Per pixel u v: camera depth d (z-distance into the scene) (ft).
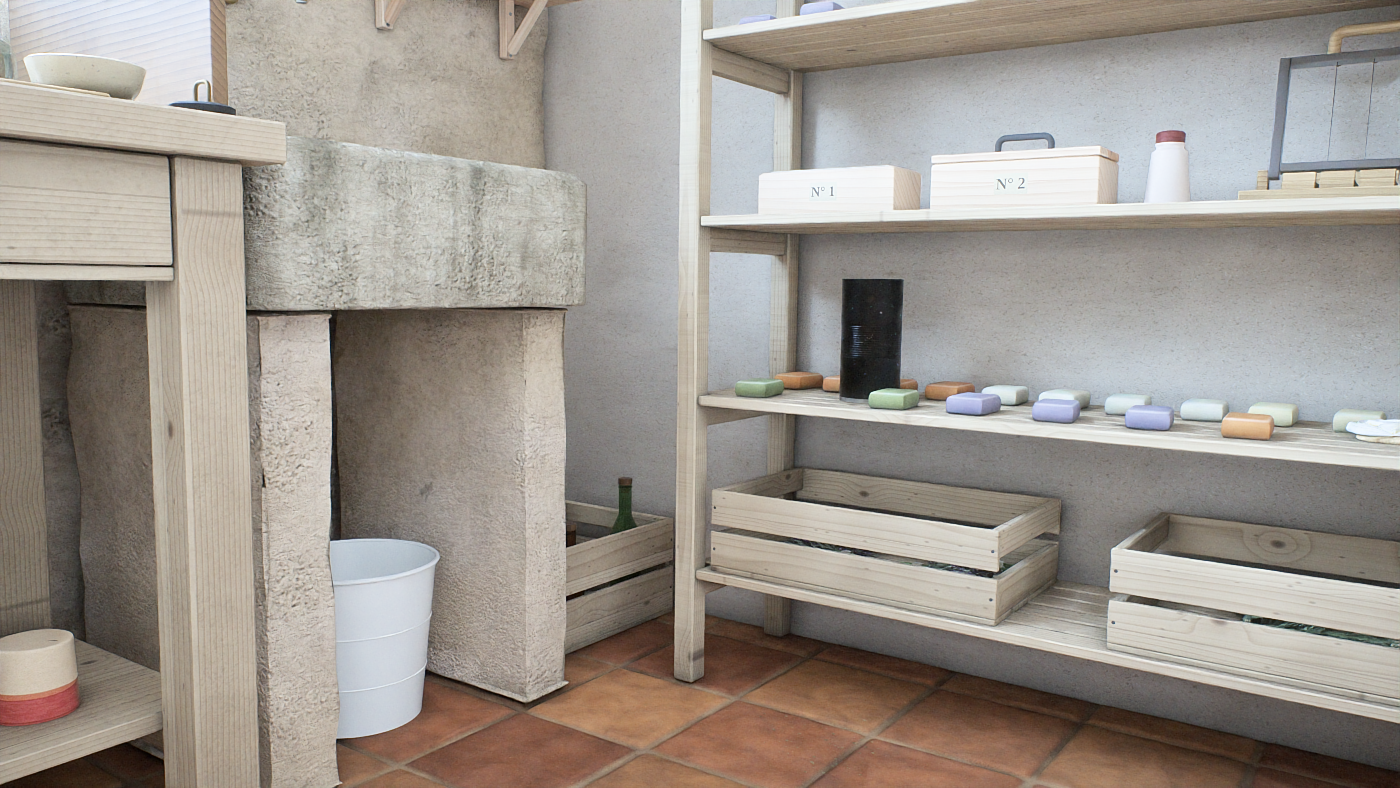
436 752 5.160
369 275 4.522
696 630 6.087
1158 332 5.594
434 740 5.292
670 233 7.355
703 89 5.781
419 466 6.121
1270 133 5.235
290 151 4.184
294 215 4.217
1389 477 5.066
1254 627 4.449
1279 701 5.405
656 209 7.407
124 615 5.126
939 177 5.336
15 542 4.800
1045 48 5.821
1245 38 5.264
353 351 6.358
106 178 3.467
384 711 5.362
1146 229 5.592
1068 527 5.947
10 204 3.243
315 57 6.301
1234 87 5.308
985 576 5.649
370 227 4.509
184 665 3.846
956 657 6.389
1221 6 4.916
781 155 6.614
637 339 7.592
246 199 4.177
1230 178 5.348
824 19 5.315
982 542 5.098
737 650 6.646
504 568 5.755
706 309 5.948
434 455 6.040
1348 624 4.253
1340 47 4.827
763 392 5.848
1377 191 4.268
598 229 7.719
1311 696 4.306
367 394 6.314
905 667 6.391
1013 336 6.040
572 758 5.115
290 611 4.516
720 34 5.669
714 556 6.004
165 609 3.892
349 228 4.424
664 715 5.635
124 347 4.946
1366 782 4.975
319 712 4.658
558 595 5.896
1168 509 5.636
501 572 5.773
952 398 5.256
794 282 6.720
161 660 3.936
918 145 6.278
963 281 6.185
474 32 7.272
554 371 5.770
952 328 6.242
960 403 5.225
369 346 6.282
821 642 6.821
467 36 7.225
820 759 5.138
